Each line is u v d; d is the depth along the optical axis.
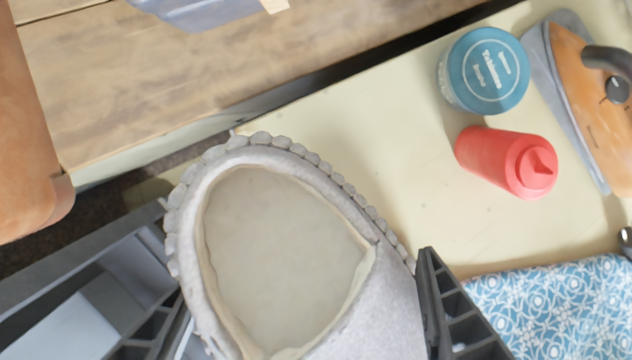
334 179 0.152
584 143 0.513
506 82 0.433
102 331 0.672
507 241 0.462
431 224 0.435
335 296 0.138
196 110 0.394
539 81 0.521
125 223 0.758
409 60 0.471
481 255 0.447
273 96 0.774
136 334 0.096
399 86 0.459
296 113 0.411
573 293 0.466
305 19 0.456
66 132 0.353
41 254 0.879
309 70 0.444
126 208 0.953
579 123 0.507
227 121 0.855
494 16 0.531
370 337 0.108
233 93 0.410
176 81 0.394
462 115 0.479
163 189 0.986
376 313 0.112
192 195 0.104
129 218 0.778
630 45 0.611
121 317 0.709
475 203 0.459
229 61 0.416
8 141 0.300
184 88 0.395
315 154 0.154
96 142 0.359
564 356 0.439
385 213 0.419
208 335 0.097
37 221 0.306
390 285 0.121
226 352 0.098
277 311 0.130
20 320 0.703
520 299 0.448
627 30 0.616
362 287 0.111
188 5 0.335
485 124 0.488
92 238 0.661
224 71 0.412
